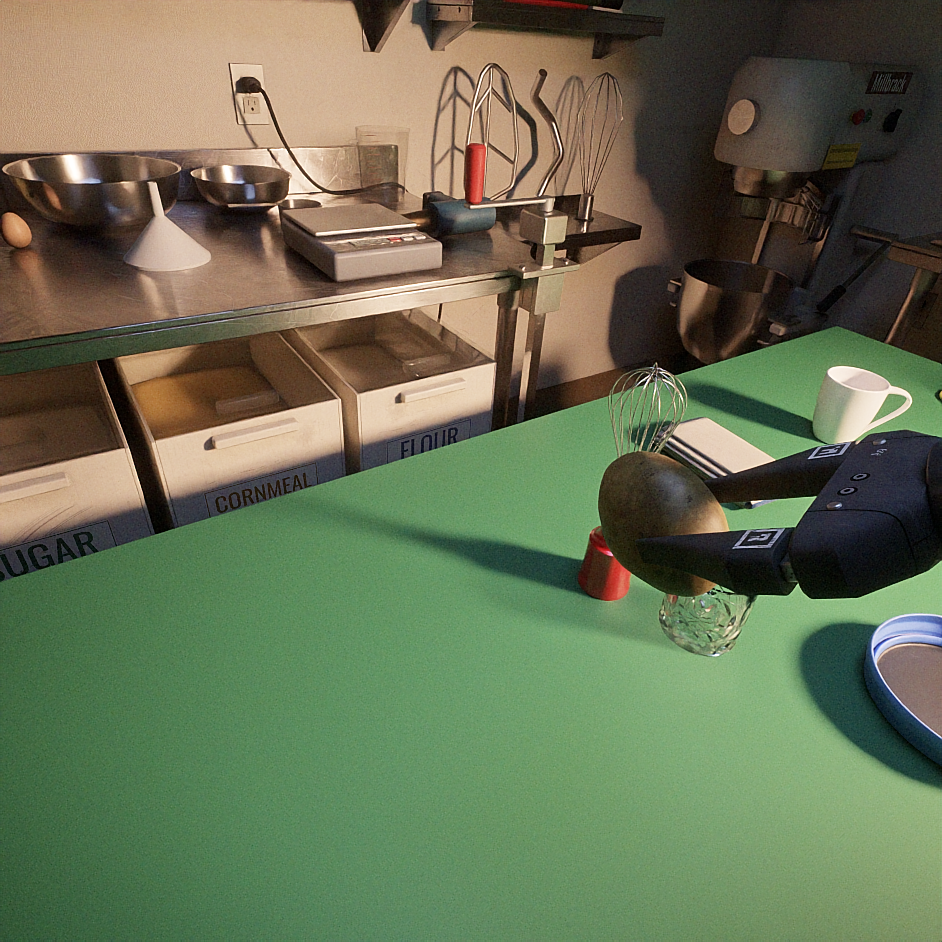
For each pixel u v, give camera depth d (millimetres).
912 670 629
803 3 2048
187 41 1277
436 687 584
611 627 656
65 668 579
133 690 564
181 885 441
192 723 541
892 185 1973
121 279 962
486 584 697
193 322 867
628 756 539
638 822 494
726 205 2041
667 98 2014
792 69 1566
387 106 1552
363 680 586
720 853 479
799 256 2055
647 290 2431
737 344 1967
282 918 428
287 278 1013
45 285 922
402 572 705
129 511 995
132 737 528
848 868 477
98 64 1221
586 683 597
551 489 852
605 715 570
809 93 1572
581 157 1946
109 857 453
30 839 461
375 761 522
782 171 1731
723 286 2180
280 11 1336
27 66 1169
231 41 1316
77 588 659
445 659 610
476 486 848
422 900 442
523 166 1848
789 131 1620
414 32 1501
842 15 1967
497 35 1613
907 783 536
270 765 514
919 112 1868
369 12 1424
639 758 538
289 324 945
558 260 1144
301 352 1327
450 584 694
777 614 686
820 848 487
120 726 535
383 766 519
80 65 1208
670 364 2750
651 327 2560
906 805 520
